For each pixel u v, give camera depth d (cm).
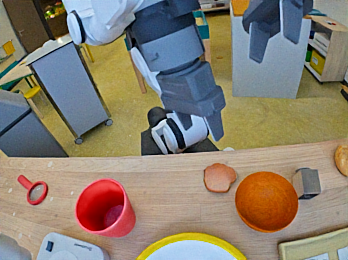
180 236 29.1
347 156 33.9
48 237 33.1
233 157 43.8
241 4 147.6
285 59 134.9
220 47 265.7
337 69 148.8
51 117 218.3
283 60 136.1
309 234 27.1
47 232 37.3
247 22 24.1
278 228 26.7
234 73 158.8
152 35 21.3
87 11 36.6
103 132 175.6
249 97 171.4
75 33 36.4
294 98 156.9
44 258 29.6
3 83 207.8
